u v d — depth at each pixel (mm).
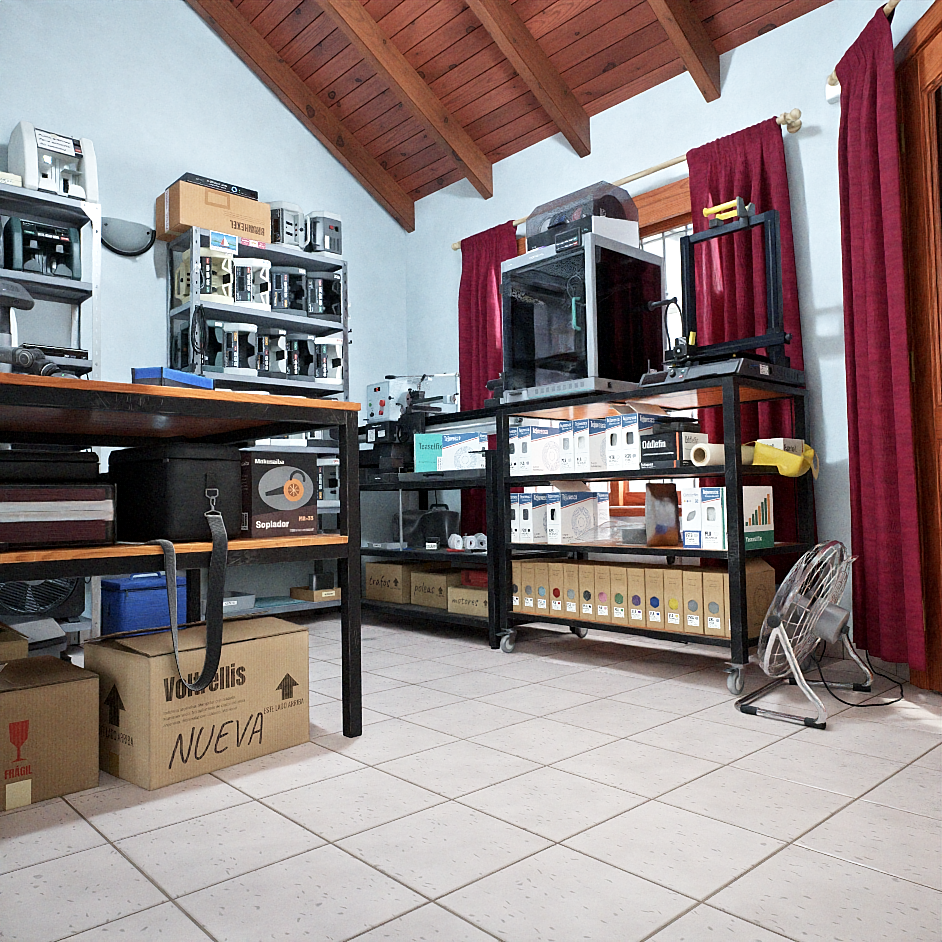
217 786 1773
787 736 2066
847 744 1984
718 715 2271
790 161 3204
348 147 4732
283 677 2035
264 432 2505
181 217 3772
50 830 1547
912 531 2380
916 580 2368
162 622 3624
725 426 2540
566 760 1904
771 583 2654
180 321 4092
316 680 2826
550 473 3318
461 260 4709
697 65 3358
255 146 4429
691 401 3026
